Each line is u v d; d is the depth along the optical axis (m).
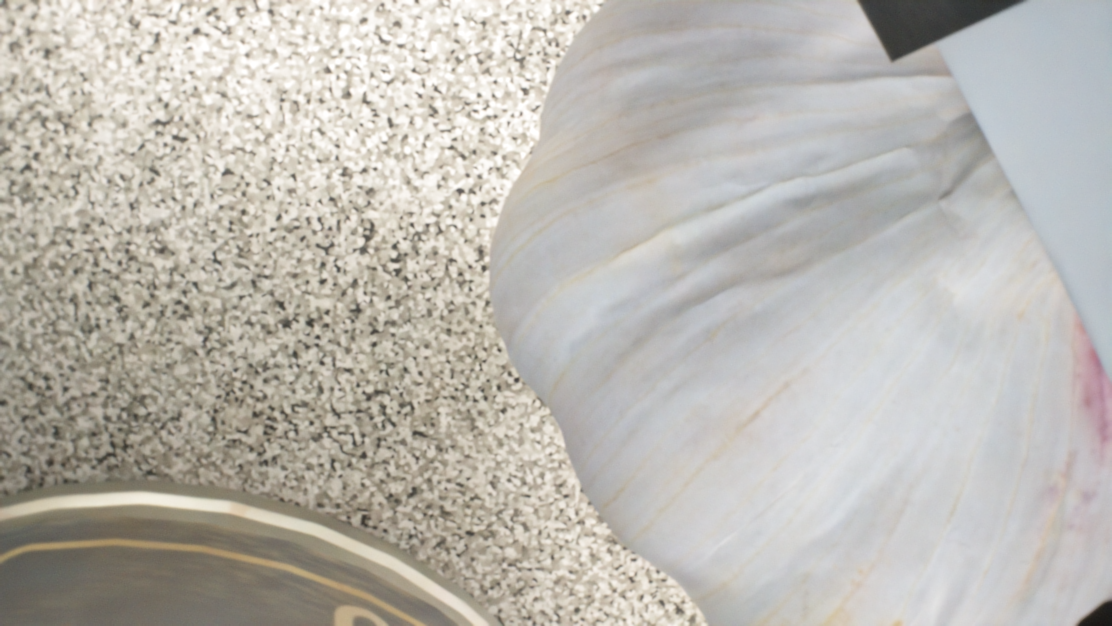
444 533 0.150
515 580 0.152
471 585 0.152
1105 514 0.082
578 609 0.154
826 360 0.077
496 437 0.147
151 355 0.141
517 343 0.092
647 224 0.083
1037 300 0.076
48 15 0.131
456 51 0.137
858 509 0.080
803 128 0.080
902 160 0.078
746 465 0.080
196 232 0.138
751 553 0.084
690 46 0.085
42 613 0.118
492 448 0.148
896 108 0.079
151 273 0.139
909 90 0.078
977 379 0.077
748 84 0.082
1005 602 0.084
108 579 0.124
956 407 0.078
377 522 0.148
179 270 0.139
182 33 0.133
